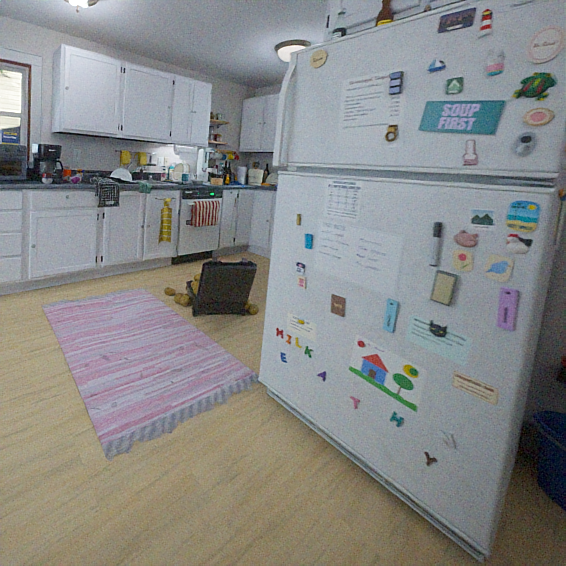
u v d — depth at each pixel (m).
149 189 2.851
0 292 2.356
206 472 1.088
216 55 3.225
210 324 2.100
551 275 1.202
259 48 2.968
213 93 4.031
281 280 1.327
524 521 0.990
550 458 1.066
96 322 2.028
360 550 0.888
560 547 0.924
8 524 0.902
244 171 3.980
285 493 1.033
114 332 1.922
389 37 0.991
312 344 1.210
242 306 2.240
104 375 1.536
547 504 1.046
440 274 0.872
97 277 2.804
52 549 0.850
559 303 1.186
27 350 1.707
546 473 1.079
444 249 0.879
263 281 2.955
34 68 2.754
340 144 1.119
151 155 3.588
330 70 1.150
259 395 1.471
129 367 1.607
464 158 0.840
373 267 1.030
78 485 1.020
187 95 3.402
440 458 0.887
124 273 2.951
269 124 3.935
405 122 0.956
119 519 0.931
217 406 1.389
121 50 3.229
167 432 1.238
